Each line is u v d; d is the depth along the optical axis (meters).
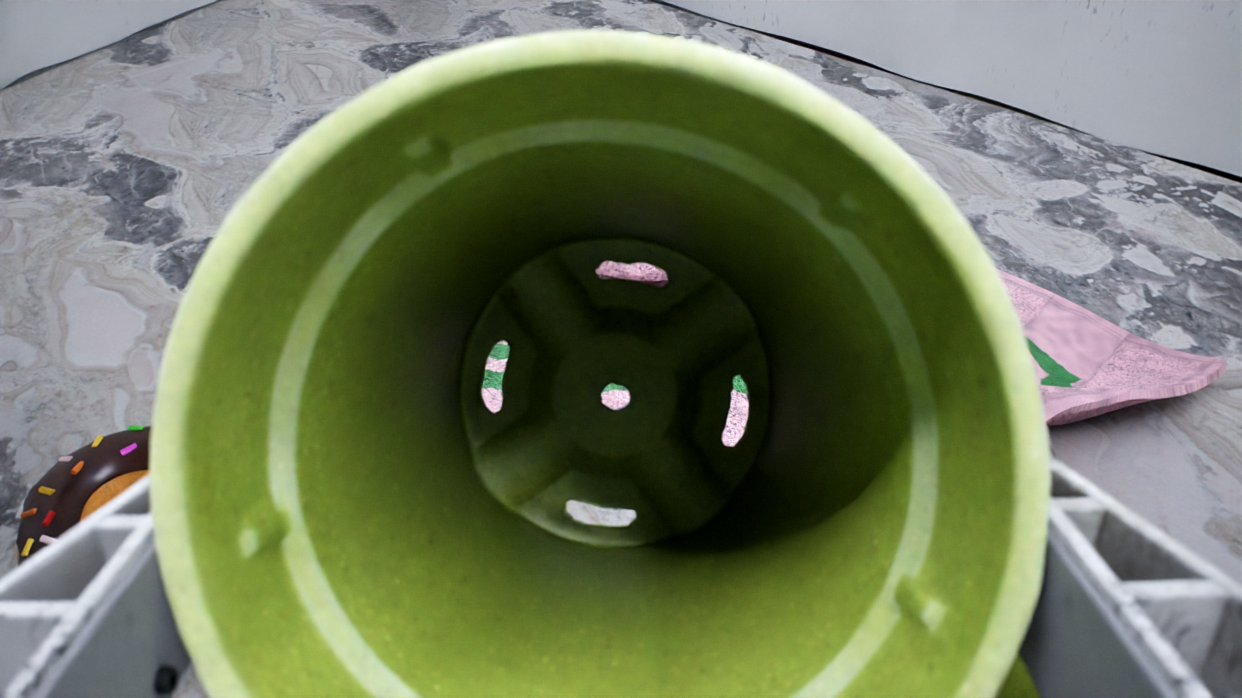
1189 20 0.572
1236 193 0.595
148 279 0.509
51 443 0.421
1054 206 0.578
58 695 0.080
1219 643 0.088
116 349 0.467
